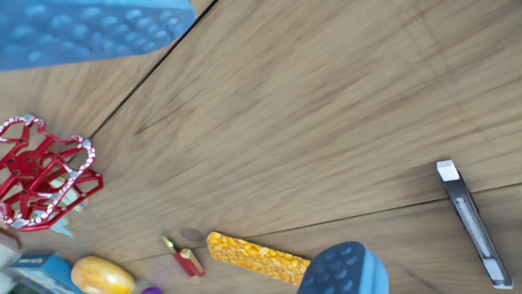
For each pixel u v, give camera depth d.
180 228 0.368
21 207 0.262
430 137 0.171
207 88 0.202
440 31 0.134
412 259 0.254
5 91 0.290
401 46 0.143
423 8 0.130
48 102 0.278
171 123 0.239
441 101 0.155
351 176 0.212
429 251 0.239
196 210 0.323
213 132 0.229
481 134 0.159
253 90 0.190
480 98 0.147
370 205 0.226
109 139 0.285
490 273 0.213
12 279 1.602
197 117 0.224
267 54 0.170
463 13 0.126
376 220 0.235
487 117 0.152
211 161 0.255
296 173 0.229
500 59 0.133
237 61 0.179
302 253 0.310
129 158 0.297
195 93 0.208
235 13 0.160
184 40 0.182
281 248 0.317
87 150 0.314
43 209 0.285
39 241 0.667
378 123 0.176
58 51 0.051
